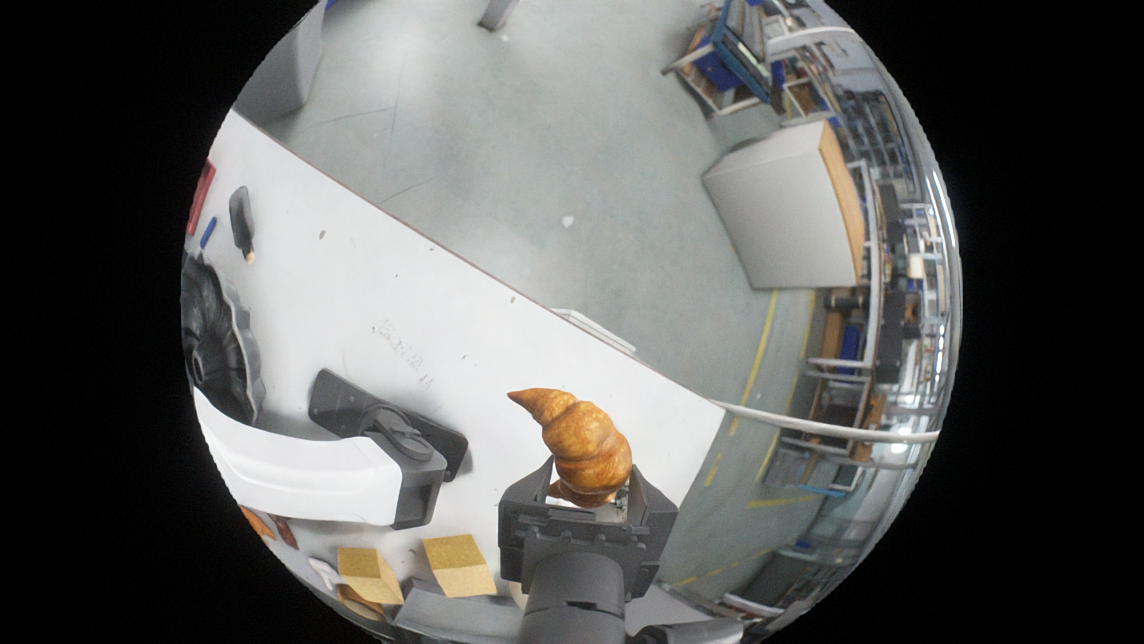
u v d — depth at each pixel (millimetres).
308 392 282
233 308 164
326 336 298
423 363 356
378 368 330
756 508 2249
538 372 424
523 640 80
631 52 1492
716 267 1736
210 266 140
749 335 1913
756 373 1979
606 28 1415
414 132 1005
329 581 192
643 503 196
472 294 385
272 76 384
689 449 567
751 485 2112
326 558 238
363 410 308
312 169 278
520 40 1180
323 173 287
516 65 1179
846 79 2889
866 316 2614
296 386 273
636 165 1471
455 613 330
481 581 298
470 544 343
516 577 186
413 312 351
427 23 953
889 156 3447
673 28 1713
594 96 1366
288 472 110
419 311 355
